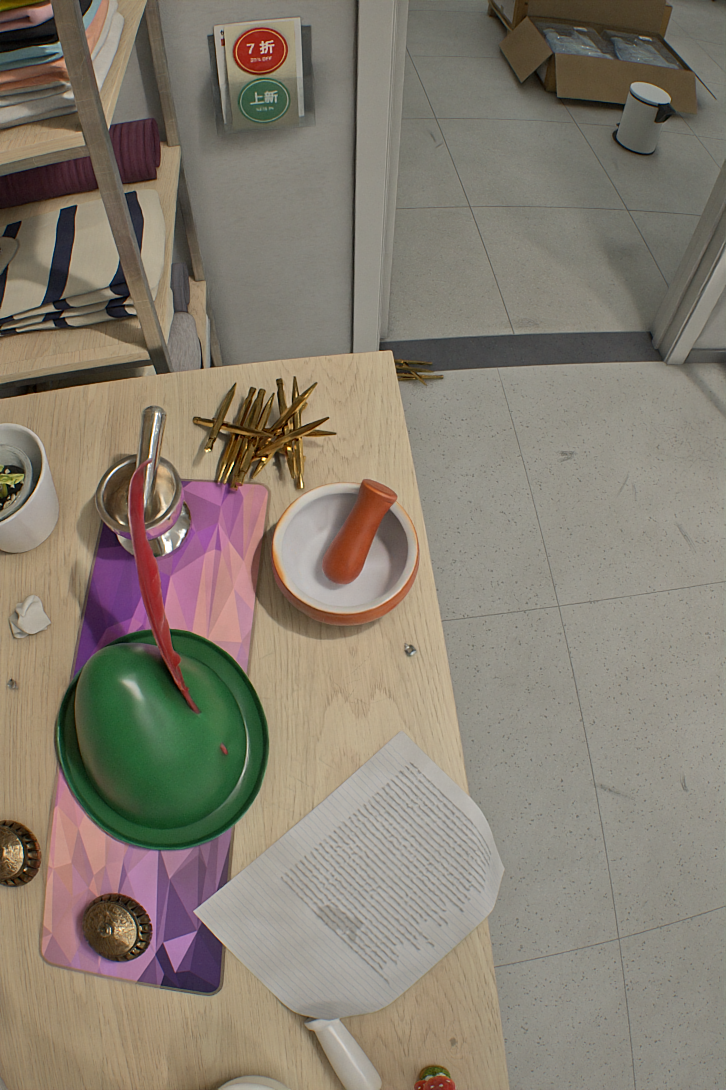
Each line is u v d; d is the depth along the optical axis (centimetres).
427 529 179.3
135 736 65.2
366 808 73.6
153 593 66.8
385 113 121.9
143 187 113.1
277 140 126.3
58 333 98.3
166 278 102.8
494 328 207.9
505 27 304.8
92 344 97.3
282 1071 60.6
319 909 68.7
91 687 65.1
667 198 242.1
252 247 151.4
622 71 258.3
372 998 64.3
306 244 152.8
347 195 141.5
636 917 139.0
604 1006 130.0
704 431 194.4
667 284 220.3
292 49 106.3
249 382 96.7
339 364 98.2
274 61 107.5
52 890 67.9
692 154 258.7
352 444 92.7
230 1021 63.0
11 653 79.8
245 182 134.7
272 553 78.0
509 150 249.8
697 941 135.6
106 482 79.8
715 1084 118.6
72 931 66.1
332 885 69.9
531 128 258.2
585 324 210.1
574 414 195.2
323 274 162.0
